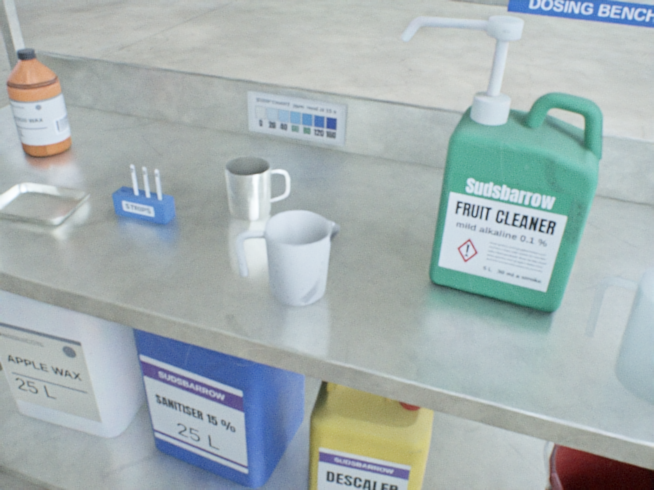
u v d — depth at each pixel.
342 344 0.783
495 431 1.451
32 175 1.147
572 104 0.742
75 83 1.418
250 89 1.276
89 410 1.346
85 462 1.340
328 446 1.131
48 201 1.062
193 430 1.262
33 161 1.197
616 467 1.208
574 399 0.715
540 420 0.695
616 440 0.674
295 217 0.858
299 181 1.160
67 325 1.208
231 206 1.028
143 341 1.173
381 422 1.112
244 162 1.047
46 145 1.200
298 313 0.832
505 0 0.800
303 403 1.426
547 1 0.784
